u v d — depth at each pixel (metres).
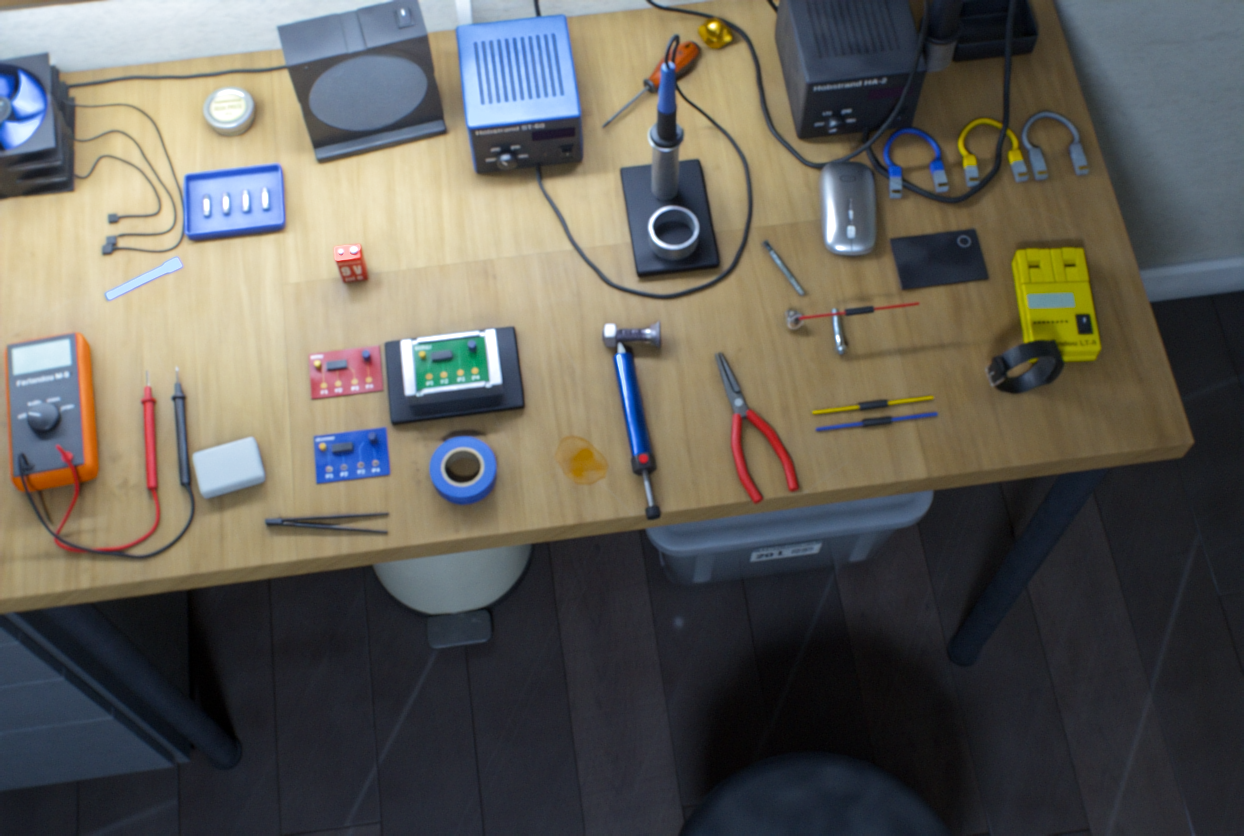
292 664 2.286
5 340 1.542
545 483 1.480
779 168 1.633
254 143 1.643
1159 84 2.007
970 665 2.290
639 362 1.535
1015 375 1.531
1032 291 1.542
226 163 1.632
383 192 1.618
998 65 1.690
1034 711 2.261
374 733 2.244
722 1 1.726
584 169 1.631
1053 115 1.657
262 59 1.689
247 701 2.263
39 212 1.605
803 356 1.539
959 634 2.229
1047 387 1.526
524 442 1.498
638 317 1.557
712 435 1.502
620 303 1.563
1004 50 1.683
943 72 1.686
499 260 1.584
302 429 1.503
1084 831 2.189
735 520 2.123
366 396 1.518
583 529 1.479
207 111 1.633
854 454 1.494
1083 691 2.274
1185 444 1.503
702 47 1.699
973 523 2.385
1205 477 2.419
